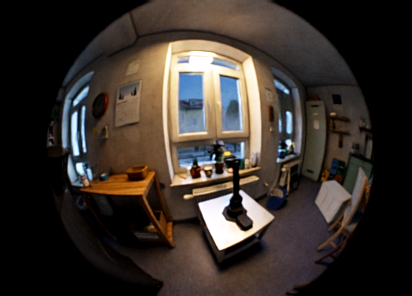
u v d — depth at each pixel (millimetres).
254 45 710
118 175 660
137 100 616
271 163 1269
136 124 675
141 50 423
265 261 387
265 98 1002
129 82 530
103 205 634
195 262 493
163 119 748
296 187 1403
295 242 432
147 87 619
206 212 684
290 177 1225
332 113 774
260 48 742
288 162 1458
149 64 540
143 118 686
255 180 1048
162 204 860
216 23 365
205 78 935
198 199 884
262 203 1265
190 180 971
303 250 268
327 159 1201
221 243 402
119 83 483
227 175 1046
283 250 420
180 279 272
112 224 495
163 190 883
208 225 553
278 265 276
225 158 671
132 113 631
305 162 1660
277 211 1014
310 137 1451
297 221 696
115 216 619
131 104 604
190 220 1058
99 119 489
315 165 1354
